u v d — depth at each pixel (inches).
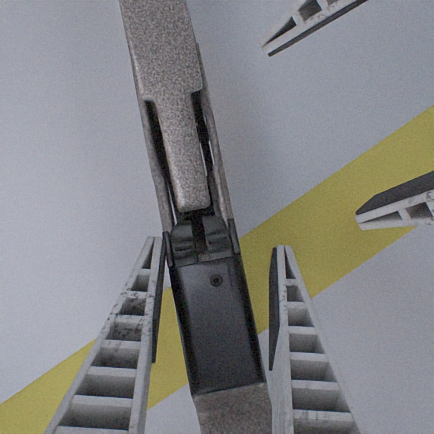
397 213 8.74
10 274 12.51
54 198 12.39
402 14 12.15
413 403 12.81
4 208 12.40
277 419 8.08
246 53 12.19
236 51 12.19
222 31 12.15
